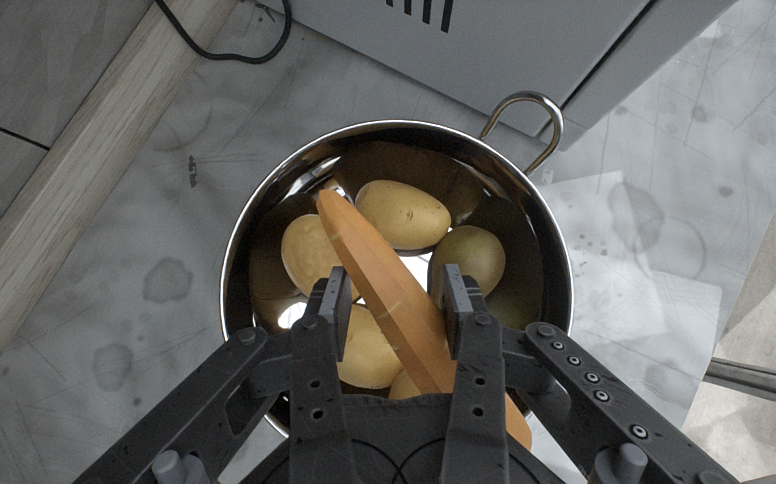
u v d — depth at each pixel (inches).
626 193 13.76
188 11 13.45
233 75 14.92
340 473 2.60
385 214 11.45
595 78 9.59
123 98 12.84
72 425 13.10
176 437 3.22
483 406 3.21
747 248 13.34
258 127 14.56
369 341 10.98
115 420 13.08
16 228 11.78
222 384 3.75
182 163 14.43
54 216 12.70
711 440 45.61
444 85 13.36
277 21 15.22
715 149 13.91
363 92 14.65
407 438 3.20
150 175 14.39
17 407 13.24
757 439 45.48
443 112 14.43
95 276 13.87
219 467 3.81
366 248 5.55
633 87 9.24
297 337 4.39
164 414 3.43
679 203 13.65
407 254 13.61
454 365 5.53
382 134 11.73
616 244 13.49
